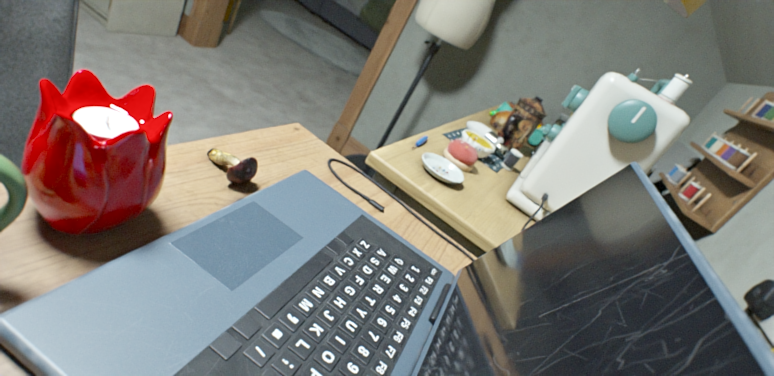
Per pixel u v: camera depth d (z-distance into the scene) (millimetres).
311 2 4868
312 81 3075
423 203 665
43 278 272
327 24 4889
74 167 266
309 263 376
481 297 359
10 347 225
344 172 583
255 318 305
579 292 257
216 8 2516
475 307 350
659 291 206
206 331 279
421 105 2064
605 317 218
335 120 2691
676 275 208
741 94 1340
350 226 456
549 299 275
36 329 232
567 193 740
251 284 328
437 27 1543
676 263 216
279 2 4618
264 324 304
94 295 263
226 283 317
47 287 269
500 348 265
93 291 264
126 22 2235
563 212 398
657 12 1594
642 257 242
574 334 224
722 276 790
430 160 757
